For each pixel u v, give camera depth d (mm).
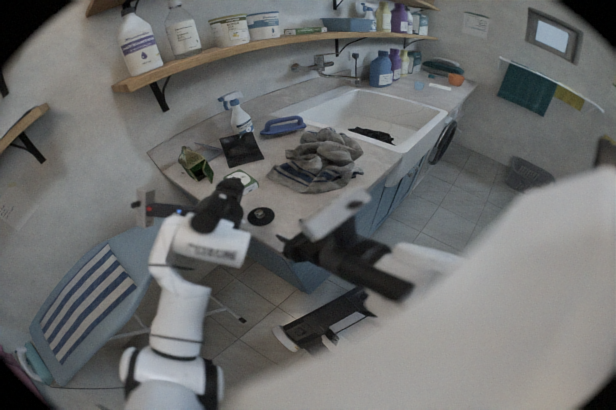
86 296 448
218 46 459
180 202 916
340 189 639
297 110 966
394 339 55
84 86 320
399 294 232
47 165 365
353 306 1064
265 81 817
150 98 529
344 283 1330
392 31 904
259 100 862
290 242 410
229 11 429
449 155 2048
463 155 2051
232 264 310
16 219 313
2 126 147
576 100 813
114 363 745
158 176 754
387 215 1463
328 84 1089
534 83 968
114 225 695
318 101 1026
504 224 84
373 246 324
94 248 564
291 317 1206
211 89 674
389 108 1135
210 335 1122
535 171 1652
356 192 277
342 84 1170
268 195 638
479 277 63
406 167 892
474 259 74
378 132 1087
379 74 1063
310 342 968
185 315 243
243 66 686
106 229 671
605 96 542
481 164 1963
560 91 877
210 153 770
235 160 730
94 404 257
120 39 237
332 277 1359
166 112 611
